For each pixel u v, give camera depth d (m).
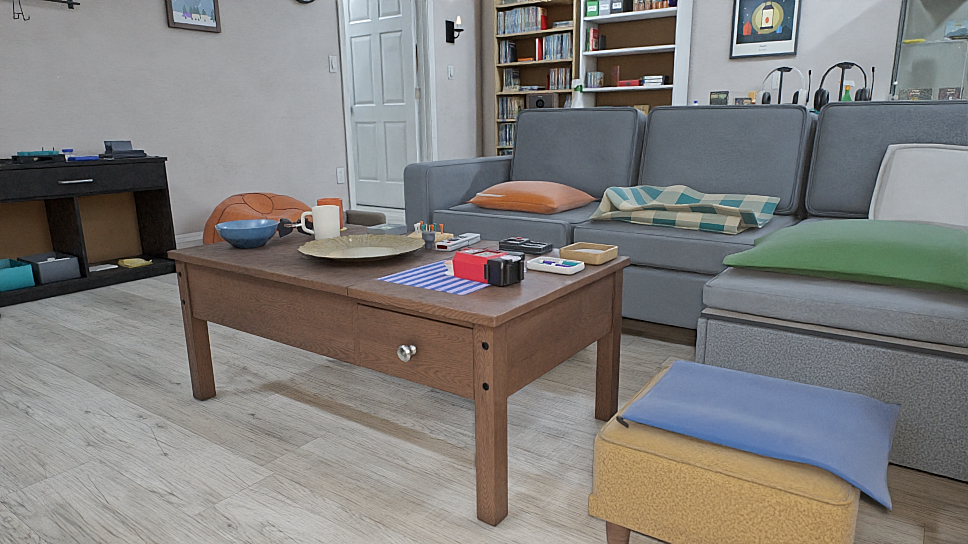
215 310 1.674
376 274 1.425
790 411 1.078
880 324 1.217
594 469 1.083
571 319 1.395
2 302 2.787
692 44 4.836
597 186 2.774
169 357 2.158
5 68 2.979
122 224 3.472
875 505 1.287
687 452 0.998
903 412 1.225
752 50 4.594
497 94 5.592
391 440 1.574
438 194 2.670
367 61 5.736
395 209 5.849
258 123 4.113
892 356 1.217
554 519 1.253
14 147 3.048
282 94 4.233
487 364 1.154
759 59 4.588
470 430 1.620
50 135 3.164
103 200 3.377
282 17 4.158
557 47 5.195
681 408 1.076
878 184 2.109
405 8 5.339
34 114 3.097
